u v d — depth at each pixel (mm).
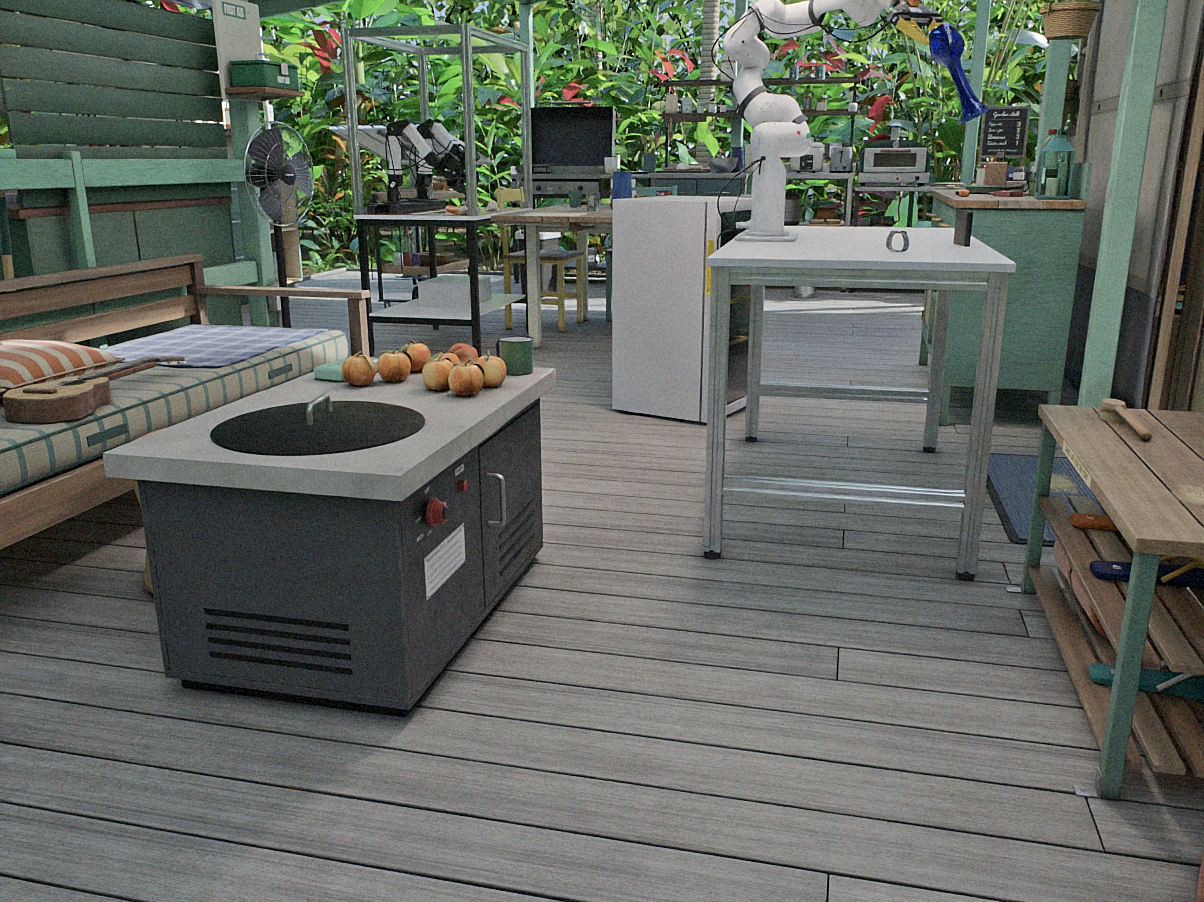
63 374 2665
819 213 8070
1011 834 1552
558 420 4021
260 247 4302
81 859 1501
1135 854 1508
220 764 1737
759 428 3895
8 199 3506
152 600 2385
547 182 8157
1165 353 3520
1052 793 1652
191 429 1959
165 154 3801
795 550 2680
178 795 1652
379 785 1677
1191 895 1423
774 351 5451
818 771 1713
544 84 11863
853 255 2437
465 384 2193
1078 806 1619
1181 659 1571
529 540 2492
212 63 4038
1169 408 3715
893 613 2307
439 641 1967
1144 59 3331
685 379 3923
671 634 2207
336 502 1760
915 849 1519
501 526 2280
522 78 5619
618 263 3957
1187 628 1680
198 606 1897
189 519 1846
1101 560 2058
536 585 2463
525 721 1877
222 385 2945
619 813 1604
